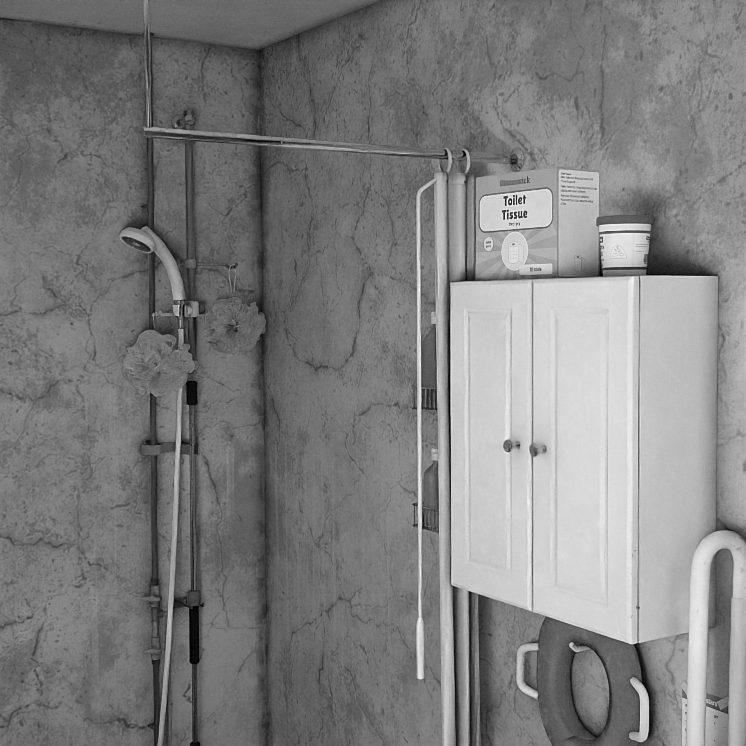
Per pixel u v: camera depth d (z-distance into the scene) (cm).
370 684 302.5
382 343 292.0
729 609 203.4
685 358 199.3
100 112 317.3
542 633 238.3
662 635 199.3
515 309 217.1
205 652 340.5
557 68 235.0
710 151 203.3
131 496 326.6
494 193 228.2
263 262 343.7
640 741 215.0
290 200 328.7
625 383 194.1
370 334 296.5
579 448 204.0
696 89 205.4
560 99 234.6
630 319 192.9
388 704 295.6
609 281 196.4
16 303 307.8
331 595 317.5
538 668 239.4
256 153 342.1
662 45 211.6
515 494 219.0
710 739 208.0
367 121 294.1
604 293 197.5
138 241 309.0
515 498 219.0
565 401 206.5
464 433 231.5
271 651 348.2
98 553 322.4
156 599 324.1
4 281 305.9
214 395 338.4
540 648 238.6
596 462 200.6
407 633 287.3
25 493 311.2
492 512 225.0
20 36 305.4
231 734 346.1
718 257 202.6
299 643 333.6
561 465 208.0
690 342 199.8
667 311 196.6
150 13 298.2
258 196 343.0
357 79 297.3
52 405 313.9
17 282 307.7
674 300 197.3
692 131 206.5
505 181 225.7
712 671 207.1
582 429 203.2
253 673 349.0
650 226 205.4
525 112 243.6
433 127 270.8
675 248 210.7
